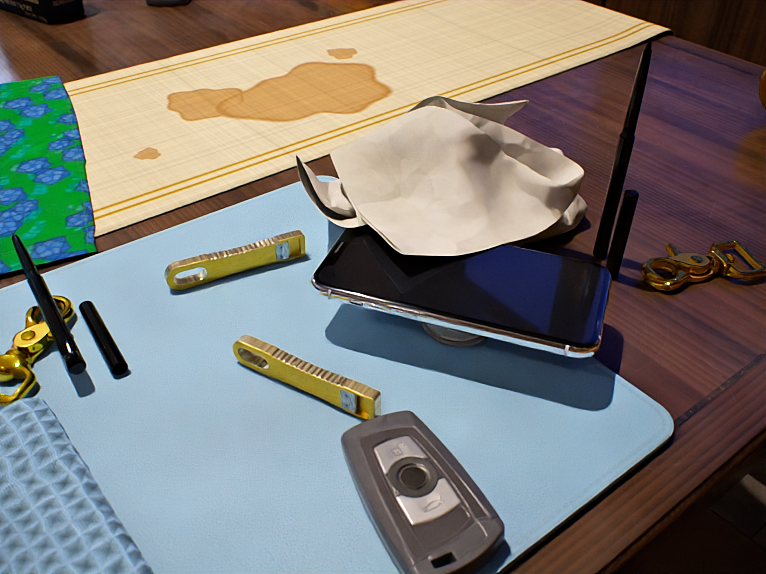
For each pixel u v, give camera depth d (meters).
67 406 0.346
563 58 0.700
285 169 0.530
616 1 1.349
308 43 0.723
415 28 0.761
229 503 0.306
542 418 0.344
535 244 0.462
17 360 0.356
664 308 0.415
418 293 0.364
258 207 0.483
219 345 0.380
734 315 0.411
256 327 0.391
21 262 0.409
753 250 0.460
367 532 0.296
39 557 0.274
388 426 0.323
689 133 0.584
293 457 0.325
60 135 0.562
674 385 0.368
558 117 0.604
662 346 0.390
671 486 0.321
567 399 0.354
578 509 0.306
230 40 0.730
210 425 0.338
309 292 0.415
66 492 0.295
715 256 0.440
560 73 0.675
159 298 0.409
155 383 0.359
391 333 0.389
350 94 0.632
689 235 0.472
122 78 0.651
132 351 0.376
